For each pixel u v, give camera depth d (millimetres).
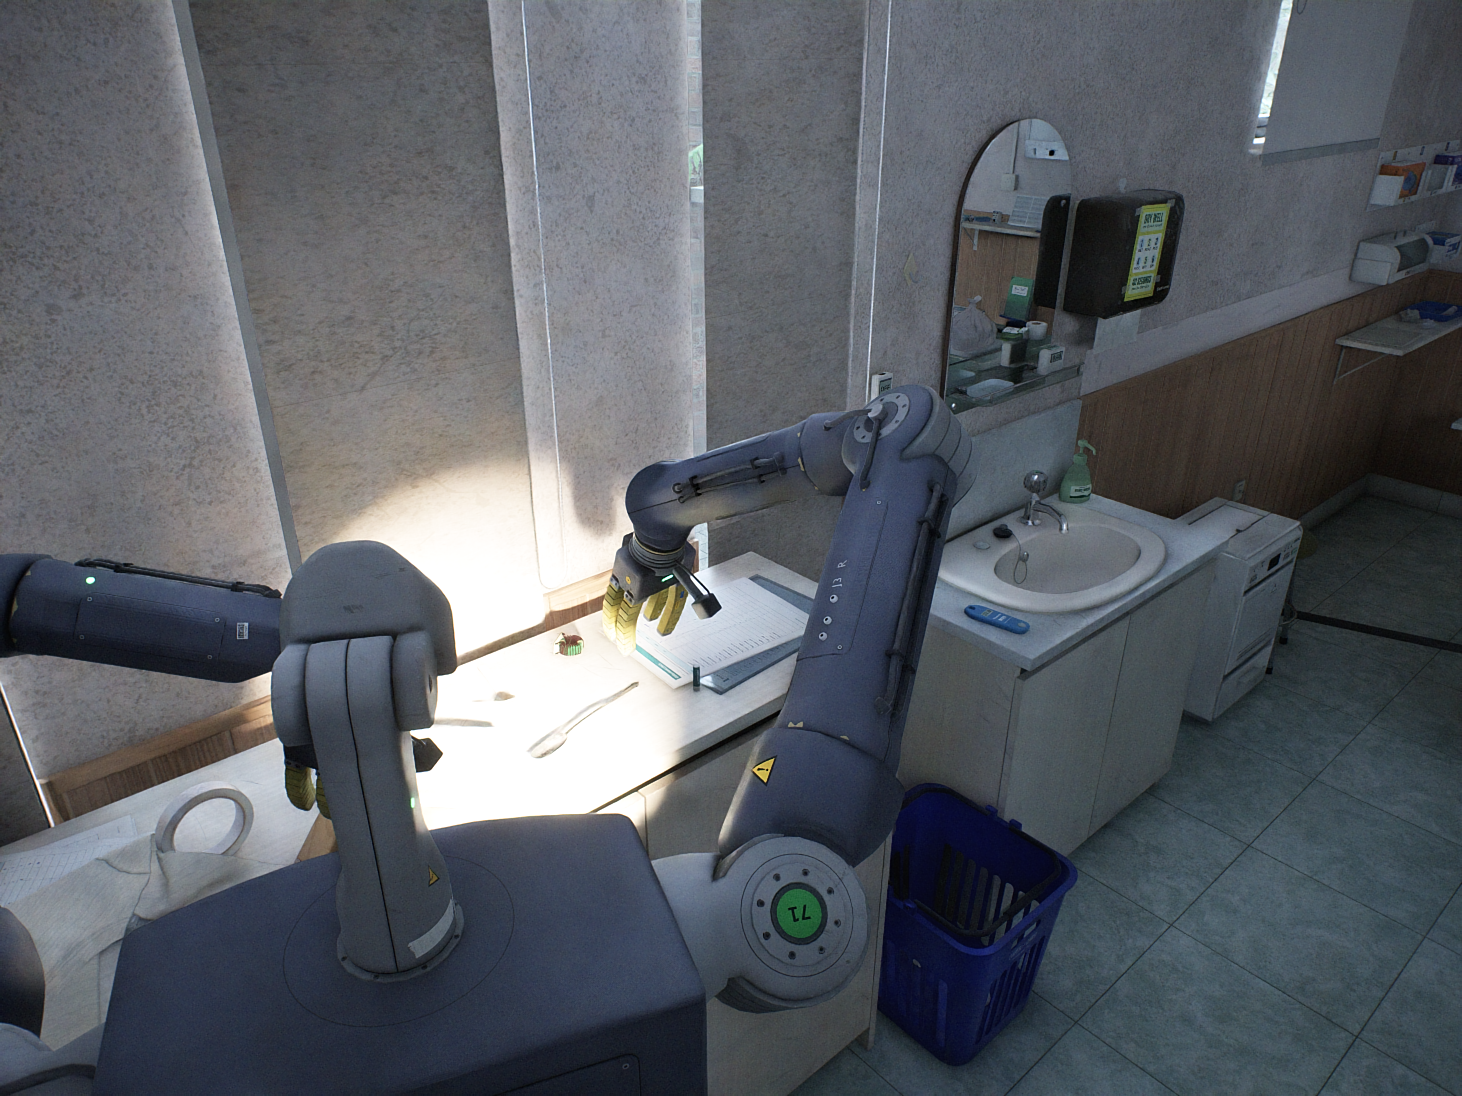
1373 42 3133
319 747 492
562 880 621
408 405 1428
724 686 1507
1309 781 2851
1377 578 3940
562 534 1715
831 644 787
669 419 1788
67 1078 547
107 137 1120
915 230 2054
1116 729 2445
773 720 1523
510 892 612
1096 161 2397
